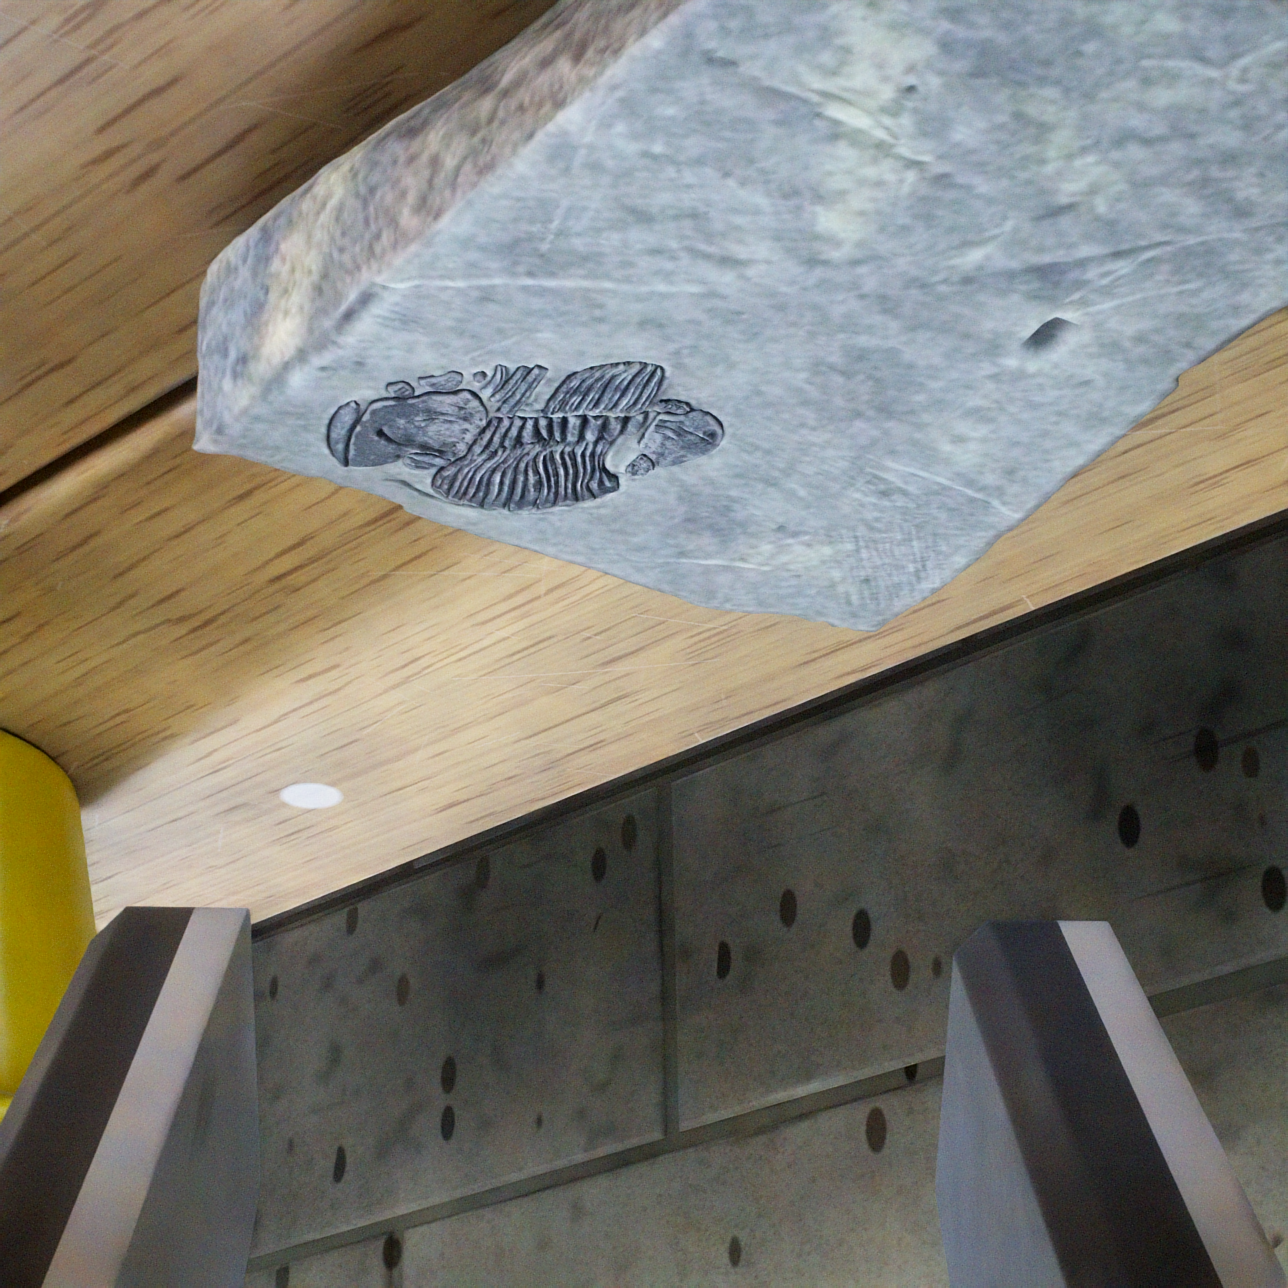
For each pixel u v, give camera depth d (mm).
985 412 283
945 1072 157
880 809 1276
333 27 268
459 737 417
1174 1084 133
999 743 1239
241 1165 152
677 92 234
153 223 296
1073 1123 128
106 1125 125
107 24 267
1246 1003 1102
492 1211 1366
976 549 310
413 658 393
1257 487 354
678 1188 1283
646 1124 1312
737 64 231
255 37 269
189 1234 132
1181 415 337
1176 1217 119
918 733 1275
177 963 144
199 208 294
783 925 1294
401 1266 1405
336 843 454
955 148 242
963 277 261
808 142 241
